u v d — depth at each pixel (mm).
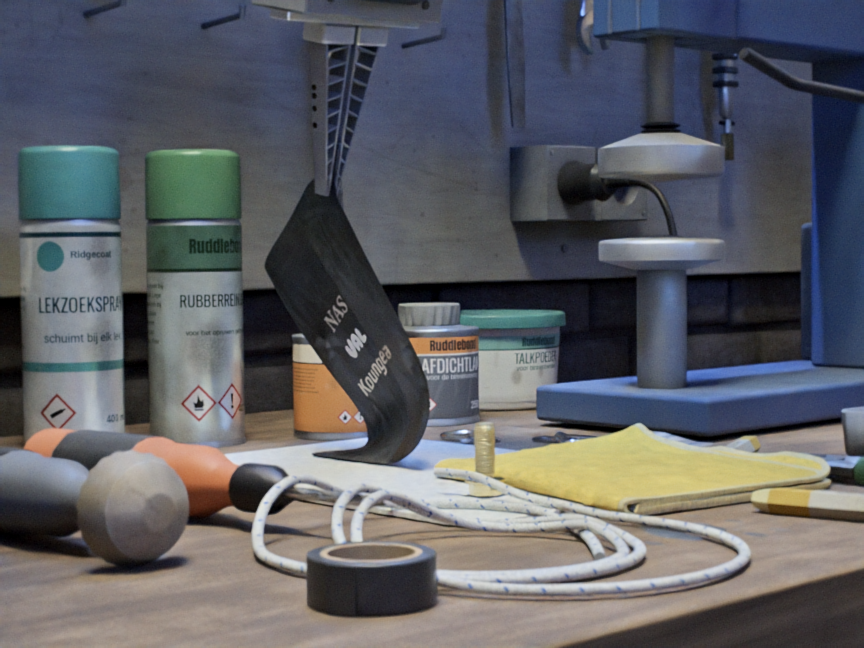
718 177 1737
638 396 1142
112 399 1061
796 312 1873
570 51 1575
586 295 1629
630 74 1636
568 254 1581
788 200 1824
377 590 594
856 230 1330
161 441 827
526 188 1508
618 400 1155
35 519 727
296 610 608
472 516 790
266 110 1330
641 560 696
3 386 1204
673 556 704
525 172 1508
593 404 1172
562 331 1608
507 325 1310
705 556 703
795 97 1828
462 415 1225
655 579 628
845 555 702
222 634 571
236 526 792
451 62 1469
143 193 1253
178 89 1272
